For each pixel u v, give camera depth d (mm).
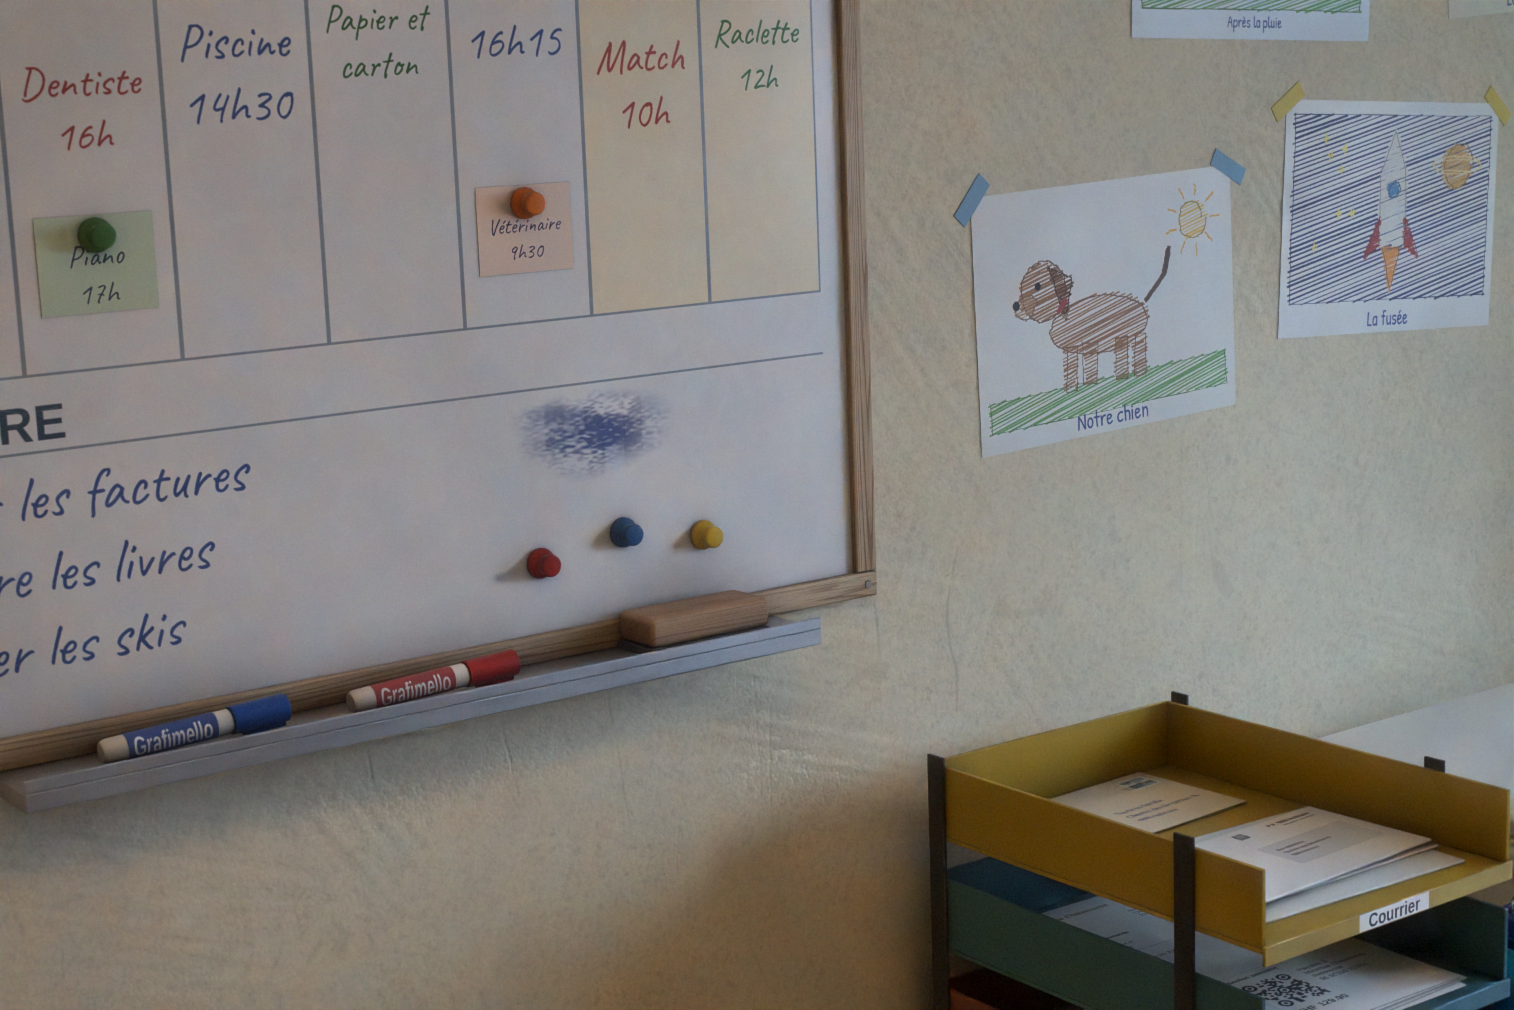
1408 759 2075
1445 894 1717
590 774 1776
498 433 1681
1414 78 2226
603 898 1797
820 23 1802
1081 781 1971
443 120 1626
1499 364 2352
